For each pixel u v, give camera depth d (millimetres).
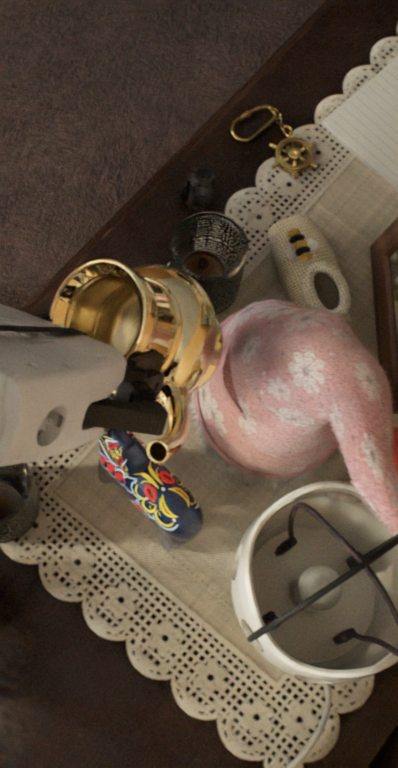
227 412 670
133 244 828
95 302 587
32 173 1726
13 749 690
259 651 642
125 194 1725
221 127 873
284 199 853
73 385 435
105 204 1716
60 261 1673
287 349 560
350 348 533
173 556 742
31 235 1686
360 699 716
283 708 711
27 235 1685
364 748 707
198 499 758
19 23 1830
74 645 716
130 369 510
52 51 1814
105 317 624
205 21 1861
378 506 464
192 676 714
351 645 713
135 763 693
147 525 748
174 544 700
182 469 765
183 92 1804
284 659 607
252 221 842
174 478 677
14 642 714
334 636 703
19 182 1718
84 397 446
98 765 690
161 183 850
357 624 718
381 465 466
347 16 924
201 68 1825
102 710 703
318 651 710
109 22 1845
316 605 671
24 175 1724
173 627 724
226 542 748
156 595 731
